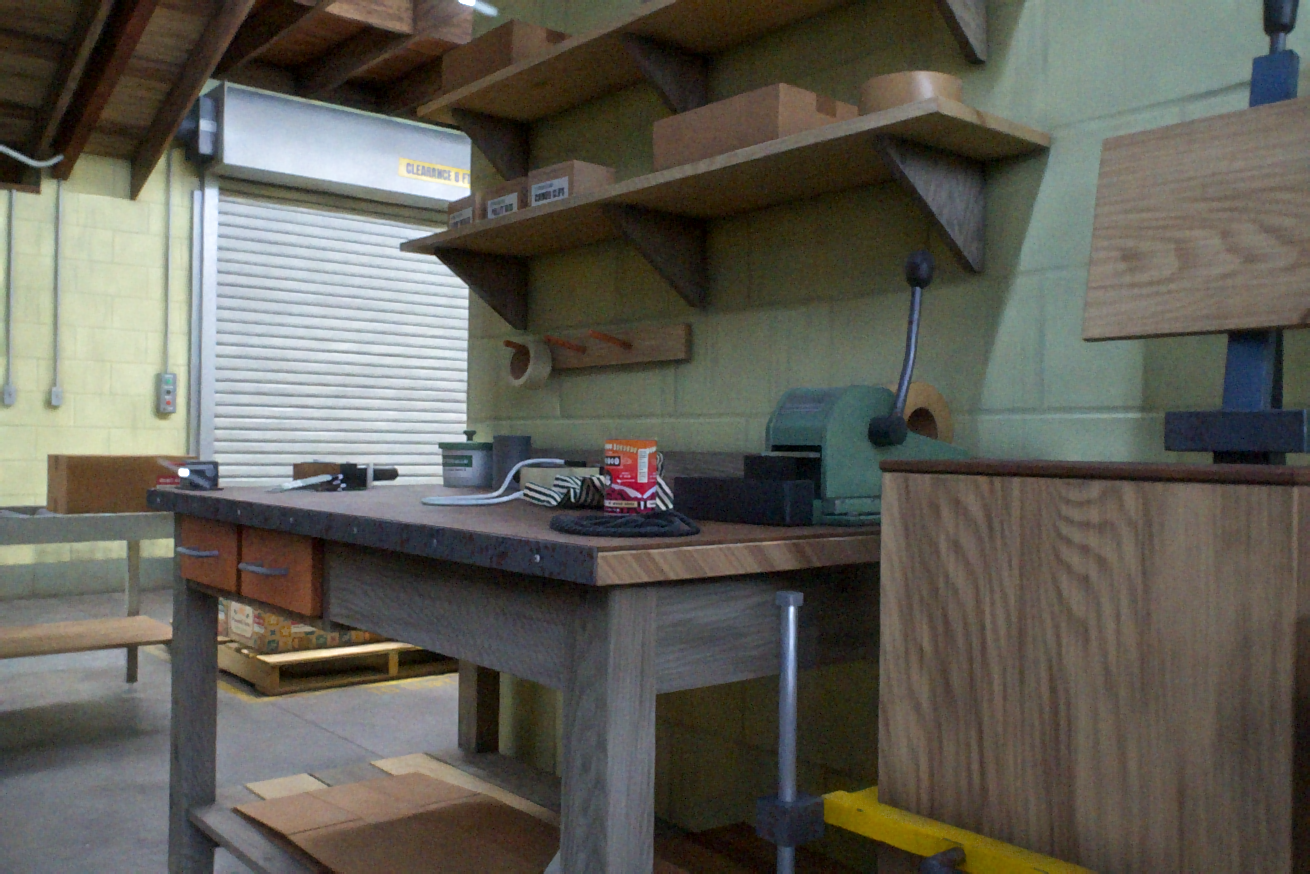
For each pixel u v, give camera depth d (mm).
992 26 1731
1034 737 1030
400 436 8208
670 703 2283
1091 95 1605
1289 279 1222
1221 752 903
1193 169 1329
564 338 2546
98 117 6311
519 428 2726
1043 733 1023
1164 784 937
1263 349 1247
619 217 2081
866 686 1898
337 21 7024
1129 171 1391
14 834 2750
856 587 1446
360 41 7168
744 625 1320
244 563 1863
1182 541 929
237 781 3200
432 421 8373
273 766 3351
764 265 2098
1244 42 1445
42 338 6793
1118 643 970
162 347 7229
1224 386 1272
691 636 1268
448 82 2568
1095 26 1602
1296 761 866
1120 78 1572
